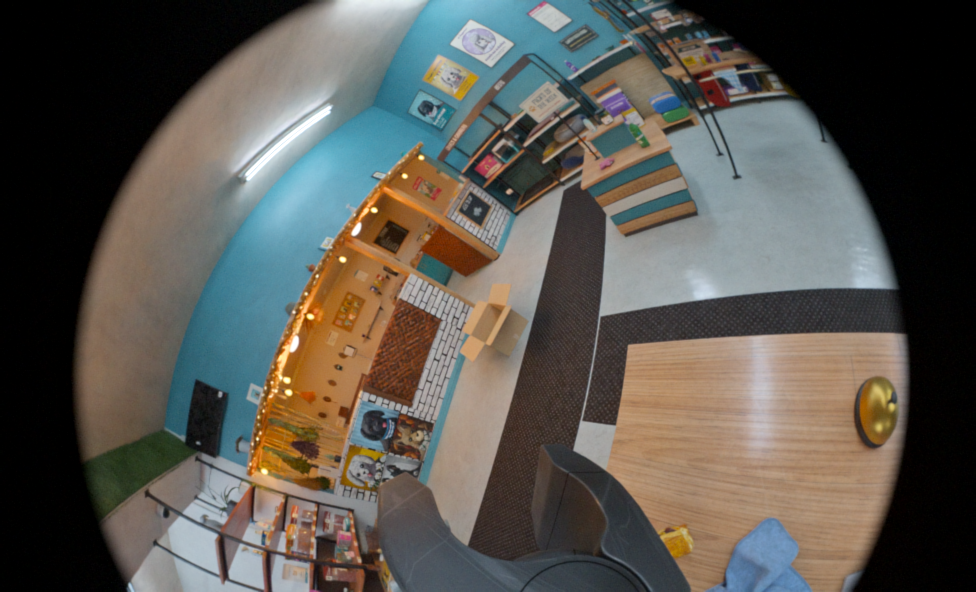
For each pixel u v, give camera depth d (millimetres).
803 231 379
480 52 1134
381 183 2188
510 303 2682
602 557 58
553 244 2394
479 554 61
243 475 1536
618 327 1436
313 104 978
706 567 161
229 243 1331
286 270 1821
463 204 3051
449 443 2669
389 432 2534
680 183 906
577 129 1804
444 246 3490
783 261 546
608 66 966
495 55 1170
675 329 1101
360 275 4647
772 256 606
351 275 4528
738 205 768
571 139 1989
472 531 1833
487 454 2068
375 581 1705
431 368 2862
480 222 3232
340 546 1718
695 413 257
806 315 447
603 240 1780
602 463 1226
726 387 228
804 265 425
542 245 2580
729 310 841
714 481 204
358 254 4574
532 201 3359
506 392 2169
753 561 106
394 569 54
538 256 2562
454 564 57
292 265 1855
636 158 902
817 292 372
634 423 331
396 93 1796
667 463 267
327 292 4112
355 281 4593
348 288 4513
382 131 2182
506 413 2065
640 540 59
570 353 1713
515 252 3092
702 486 215
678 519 223
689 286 1071
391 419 2552
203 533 1034
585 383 1518
